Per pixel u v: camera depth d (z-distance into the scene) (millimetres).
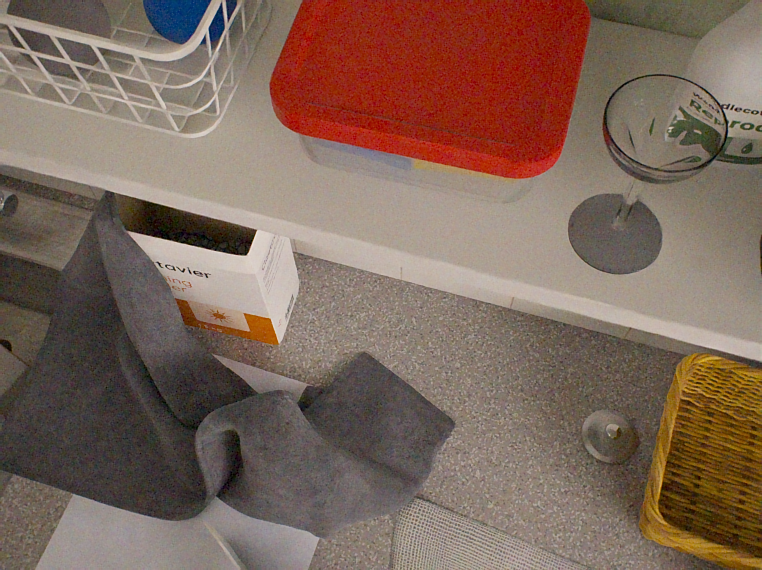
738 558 858
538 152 501
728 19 502
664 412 997
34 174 1181
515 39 546
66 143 597
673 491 989
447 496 997
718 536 967
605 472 1006
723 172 575
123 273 923
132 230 1020
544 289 539
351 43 547
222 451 953
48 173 607
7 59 632
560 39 545
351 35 550
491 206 567
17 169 1184
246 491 935
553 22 552
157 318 942
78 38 510
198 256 907
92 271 1004
